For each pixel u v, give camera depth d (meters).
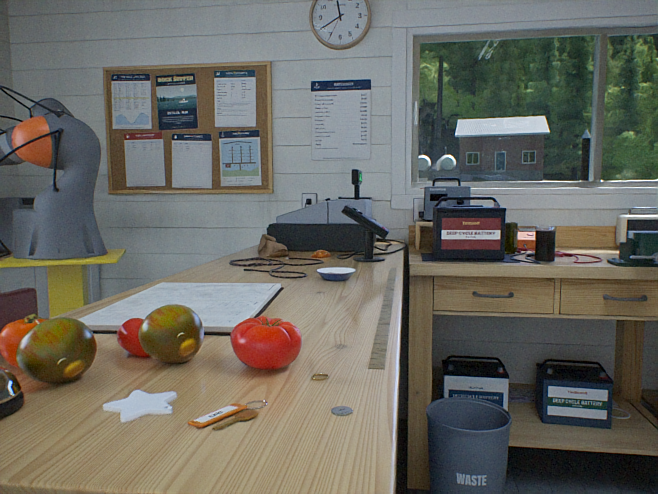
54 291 1.692
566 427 2.160
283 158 2.727
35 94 2.885
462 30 2.544
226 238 2.812
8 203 2.378
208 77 2.727
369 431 0.530
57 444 0.507
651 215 2.411
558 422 2.183
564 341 2.617
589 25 2.466
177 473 0.453
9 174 2.877
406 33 2.572
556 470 2.250
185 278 1.478
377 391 0.636
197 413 0.576
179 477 0.447
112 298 1.203
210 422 0.544
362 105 2.636
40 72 2.868
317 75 2.661
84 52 2.822
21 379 0.685
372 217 2.691
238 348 0.693
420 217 2.609
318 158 2.693
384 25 2.592
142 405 0.582
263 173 2.735
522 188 2.565
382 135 2.645
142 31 2.767
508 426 1.722
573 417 2.169
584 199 2.529
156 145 2.800
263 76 2.686
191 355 0.735
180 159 2.789
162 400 0.596
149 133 2.799
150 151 2.808
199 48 2.733
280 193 2.747
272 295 1.193
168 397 0.606
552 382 2.173
